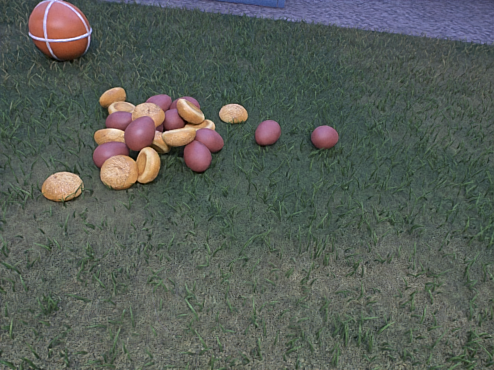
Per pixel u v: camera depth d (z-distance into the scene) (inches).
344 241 27.63
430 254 27.28
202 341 20.25
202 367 19.88
